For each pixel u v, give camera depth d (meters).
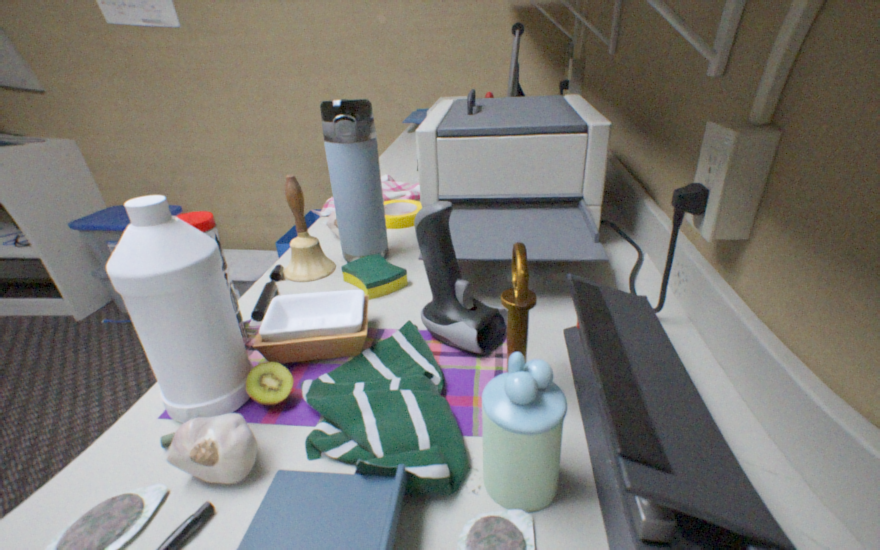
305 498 0.351
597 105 1.284
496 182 0.760
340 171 0.702
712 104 0.589
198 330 0.429
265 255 2.403
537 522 0.360
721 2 0.586
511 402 0.339
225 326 0.452
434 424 0.421
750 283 0.493
